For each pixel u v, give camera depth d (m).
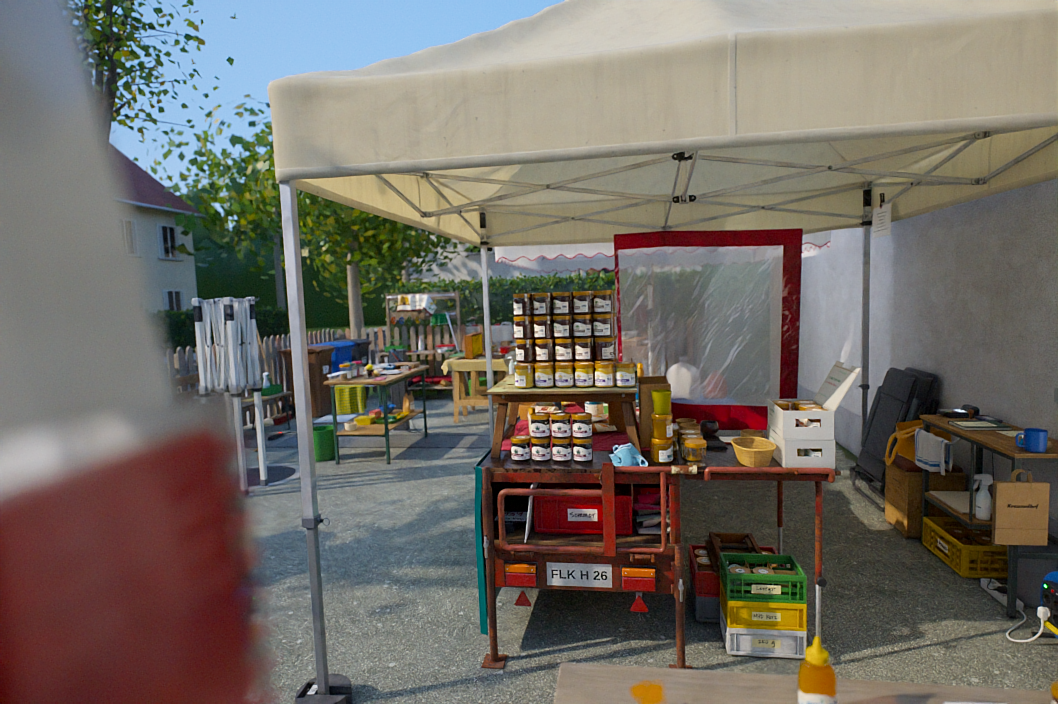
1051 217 2.787
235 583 0.215
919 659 2.370
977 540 3.203
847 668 2.331
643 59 1.805
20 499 0.143
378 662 2.483
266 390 6.957
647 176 4.462
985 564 2.982
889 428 3.985
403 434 6.729
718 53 1.771
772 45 1.746
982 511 2.944
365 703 2.231
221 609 0.207
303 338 2.097
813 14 2.202
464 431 6.766
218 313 4.616
